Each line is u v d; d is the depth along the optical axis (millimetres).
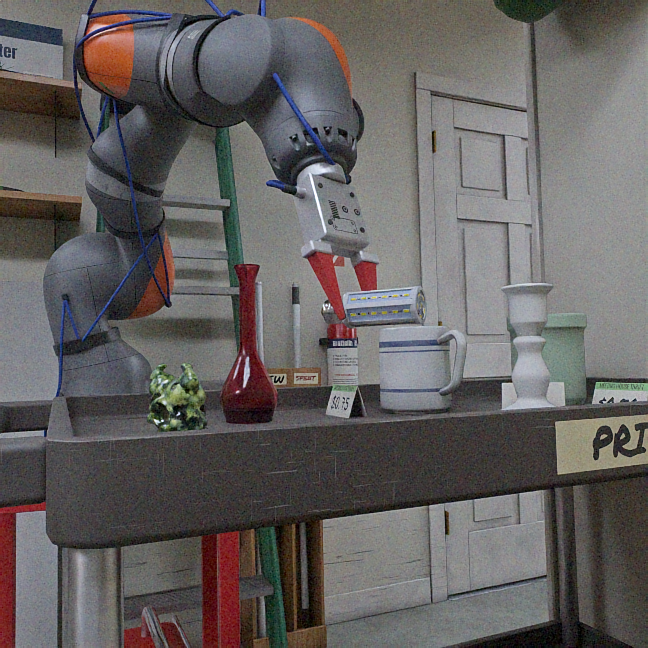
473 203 2567
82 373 1112
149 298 1192
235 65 642
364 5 2414
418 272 2435
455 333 658
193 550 2018
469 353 2510
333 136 639
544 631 907
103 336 1124
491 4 2672
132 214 1074
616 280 894
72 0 1977
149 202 1079
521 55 2722
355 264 650
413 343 671
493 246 2601
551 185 1012
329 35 687
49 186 1914
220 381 1824
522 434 365
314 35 662
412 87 2479
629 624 871
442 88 2519
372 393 818
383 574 2289
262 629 1951
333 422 320
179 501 283
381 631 2120
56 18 1954
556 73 1003
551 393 614
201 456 288
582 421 383
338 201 644
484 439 353
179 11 2115
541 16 934
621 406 398
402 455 331
